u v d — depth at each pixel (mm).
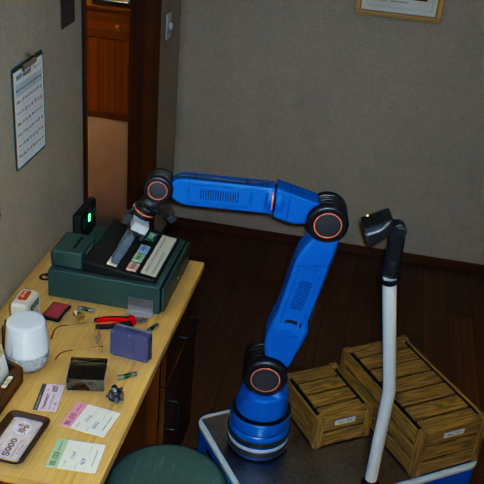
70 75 2882
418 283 4465
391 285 2346
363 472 2817
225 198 2422
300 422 2964
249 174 4592
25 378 2320
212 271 4416
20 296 2419
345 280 4436
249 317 4065
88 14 5815
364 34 4130
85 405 2239
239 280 4357
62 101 2847
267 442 2769
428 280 4500
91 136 5893
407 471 2821
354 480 2781
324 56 4217
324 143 4428
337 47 4185
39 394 2264
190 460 2435
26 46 2491
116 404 2254
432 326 4115
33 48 2543
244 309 4123
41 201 2805
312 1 4105
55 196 2926
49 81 2707
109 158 5587
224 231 4778
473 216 4457
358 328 4052
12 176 2541
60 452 2079
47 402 2239
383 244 4632
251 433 2753
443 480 2858
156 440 2770
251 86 4361
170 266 2713
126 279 2620
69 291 2663
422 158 4364
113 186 5220
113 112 6117
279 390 2699
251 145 4512
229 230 4769
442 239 4552
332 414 2869
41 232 2850
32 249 2794
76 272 2634
